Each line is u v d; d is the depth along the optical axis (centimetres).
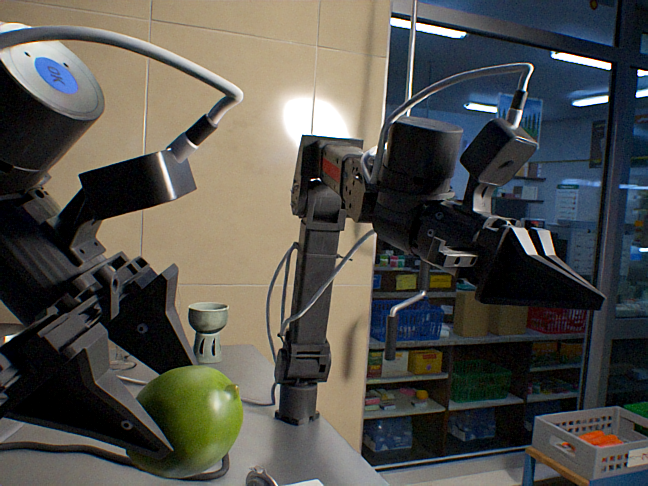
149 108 130.1
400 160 48.2
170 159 28.8
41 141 27.6
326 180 71.7
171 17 129.7
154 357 36.7
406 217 48.9
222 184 138.0
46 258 29.5
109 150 127.8
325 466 77.2
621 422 187.6
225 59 135.2
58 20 121.3
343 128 148.0
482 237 42.4
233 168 138.5
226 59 135.3
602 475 155.8
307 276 83.9
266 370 117.9
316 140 78.1
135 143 129.7
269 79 139.6
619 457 164.0
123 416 29.5
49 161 29.3
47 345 25.2
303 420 91.0
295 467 76.3
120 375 108.7
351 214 59.7
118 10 125.5
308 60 142.7
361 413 158.4
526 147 44.7
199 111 134.2
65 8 121.7
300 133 143.9
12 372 25.0
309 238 82.0
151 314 36.4
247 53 137.0
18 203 30.7
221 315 119.5
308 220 80.5
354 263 153.0
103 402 29.1
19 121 26.4
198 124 29.0
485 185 46.1
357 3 145.9
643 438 179.6
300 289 84.6
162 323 36.3
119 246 130.7
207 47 133.4
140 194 27.9
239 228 140.6
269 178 142.1
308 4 141.3
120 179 27.8
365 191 52.7
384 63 150.4
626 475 158.6
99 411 29.3
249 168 140.0
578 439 160.3
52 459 73.6
